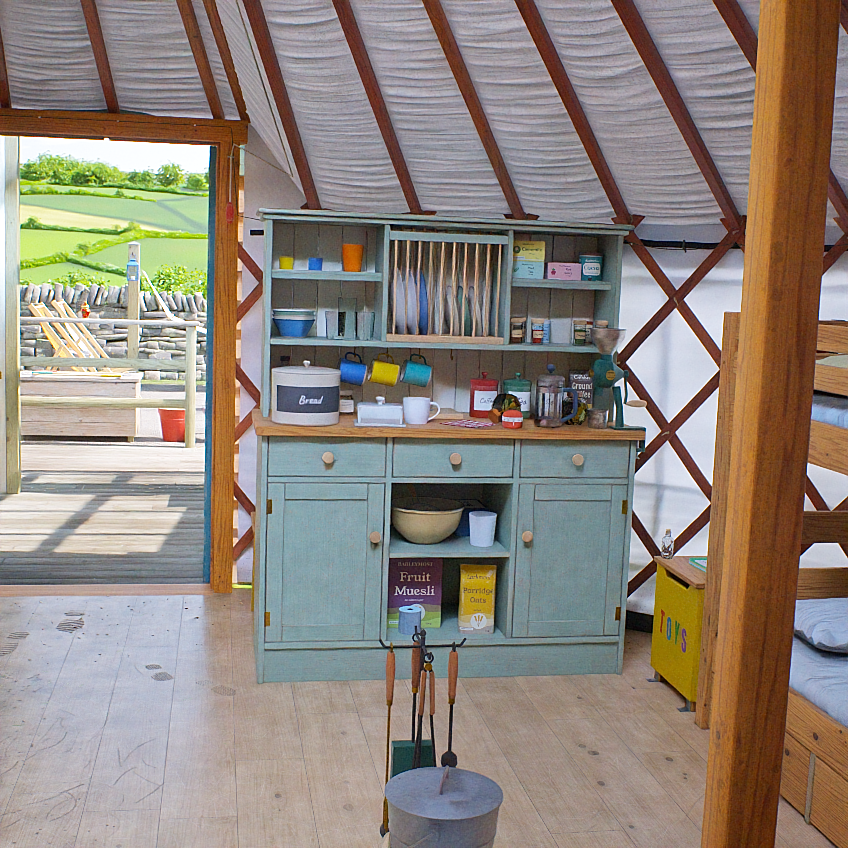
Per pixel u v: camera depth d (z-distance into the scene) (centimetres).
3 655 393.0
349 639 379.6
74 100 451.1
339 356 410.8
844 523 351.0
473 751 328.2
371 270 408.5
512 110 377.5
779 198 100.9
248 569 485.2
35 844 264.6
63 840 267.1
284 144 433.6
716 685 110.9
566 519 388.0
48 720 338.2
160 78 435.5
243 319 474.0
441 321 415.2
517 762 321.6
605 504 389.7
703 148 368.5
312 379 364.2
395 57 361.1
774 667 106.8
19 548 543.6
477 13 334.0
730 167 379.9
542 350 400.4
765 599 105.7
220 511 477.0
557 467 384.2
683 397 430.8
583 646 395.3
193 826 276.9
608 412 407.4
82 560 526.1
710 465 427.7
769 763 108.0
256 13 341.5
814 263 102.3
